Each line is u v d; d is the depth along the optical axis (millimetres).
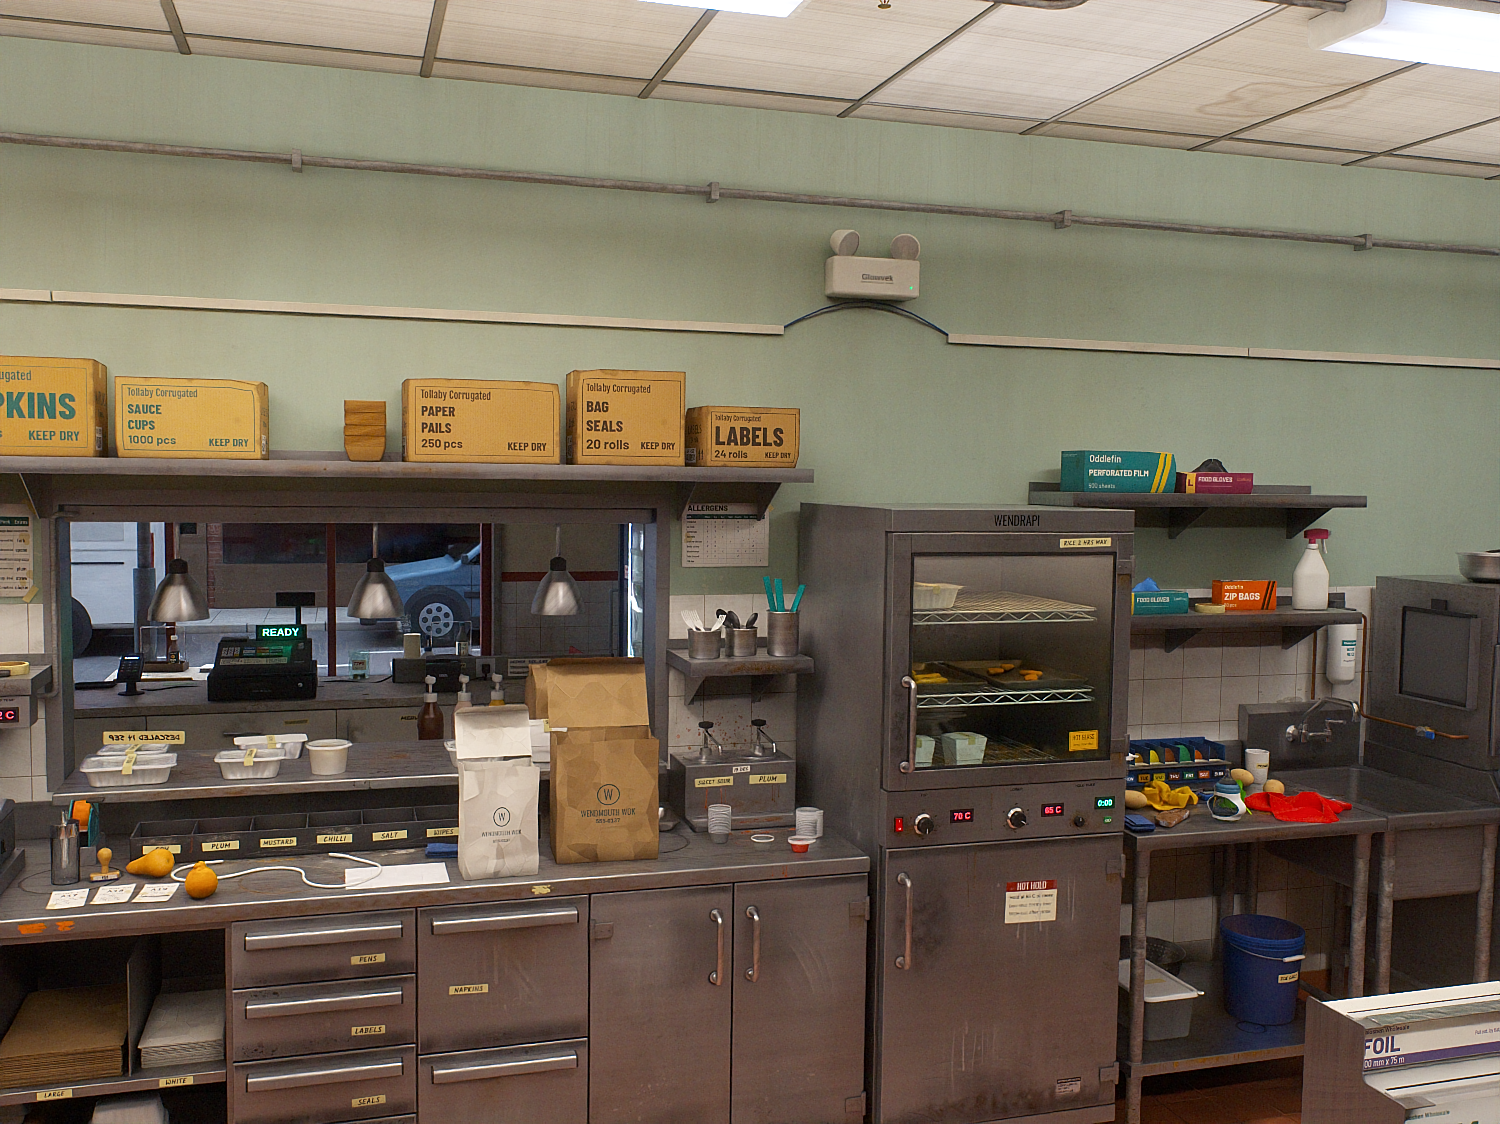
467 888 3179
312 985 3093
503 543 8305
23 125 3420
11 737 3508
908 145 4115
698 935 3355
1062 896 3597
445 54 3500
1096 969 3643
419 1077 3179
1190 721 4550
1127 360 4385
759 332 4001
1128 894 4526
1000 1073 3580
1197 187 4416
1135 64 3499
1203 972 4495
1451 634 4346
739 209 3975
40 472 3232
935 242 4162
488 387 3538
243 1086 3063
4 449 3218
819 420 4093
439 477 3503
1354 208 4599
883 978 3466
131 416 3302
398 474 3475
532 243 3808
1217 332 4476
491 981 3212
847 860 3457
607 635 8534
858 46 3387
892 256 4073
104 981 3589
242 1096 3064
